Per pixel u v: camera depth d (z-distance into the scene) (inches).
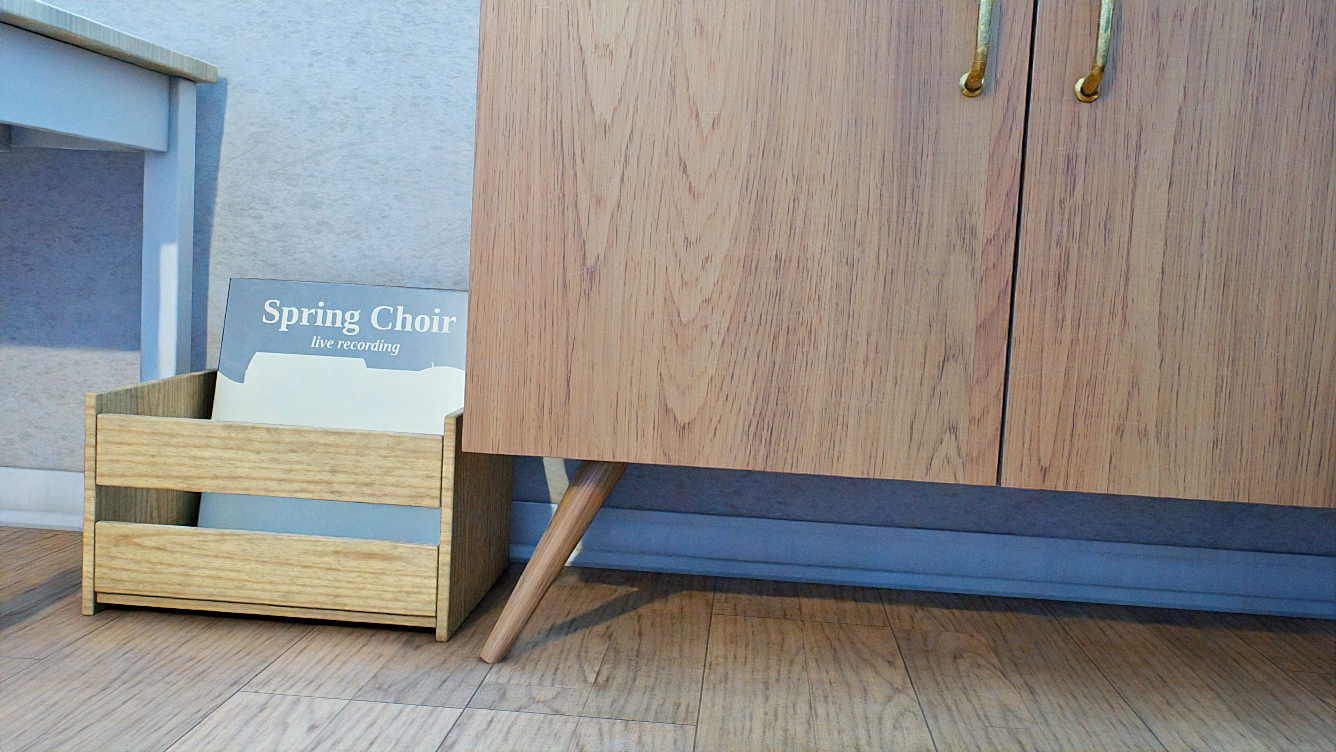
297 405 57.92
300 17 61.63
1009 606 58.67
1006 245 42.09
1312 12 40.81
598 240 43.04
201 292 63.11
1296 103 41.07
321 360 58.23
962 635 53.54
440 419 57.44
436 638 48.78
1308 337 41.64
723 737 40.61
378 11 61.34
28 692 41.26
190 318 61.08
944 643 52.24
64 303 63.65
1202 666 50.99
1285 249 41.47
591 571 60.98
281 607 49.34
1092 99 41.40
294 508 57.08
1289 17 40.87
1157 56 41.26
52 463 64.38
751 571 61.31
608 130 42.71
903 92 41.92
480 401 43.78
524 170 43.03
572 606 54.75
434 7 61.13
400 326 58.32
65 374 63.95
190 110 59.76
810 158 42.31
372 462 48.37
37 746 37.03
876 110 42.03
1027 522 61.13
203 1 61.91
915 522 61.51
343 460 48.44
